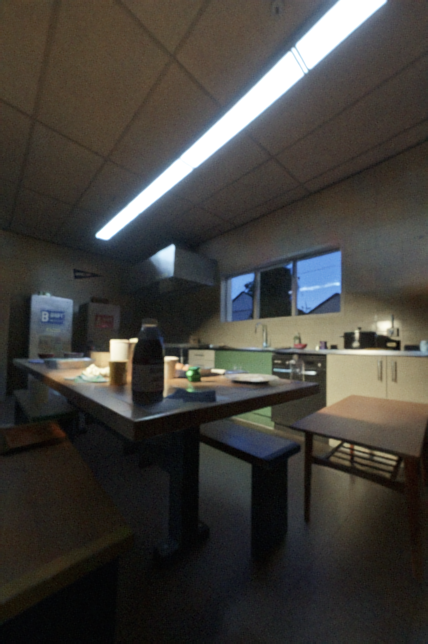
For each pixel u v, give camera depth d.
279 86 1.818
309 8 1.491
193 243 4.729
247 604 0.890
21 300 4.418
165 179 2.812
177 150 2.479
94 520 0.658
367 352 2.050
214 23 1.551
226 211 3.584
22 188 3.148
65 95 1.989
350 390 2.168
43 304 4.076
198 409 0.657
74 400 0.871
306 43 1.586
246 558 1.071
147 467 1.851
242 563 1.046
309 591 0.942
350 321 2.746
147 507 1.390
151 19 1.541
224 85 1.879
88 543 0.584
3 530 0.628
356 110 2.068
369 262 2.635
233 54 1.696
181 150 2.467
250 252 3.822
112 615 0.641
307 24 1.536
